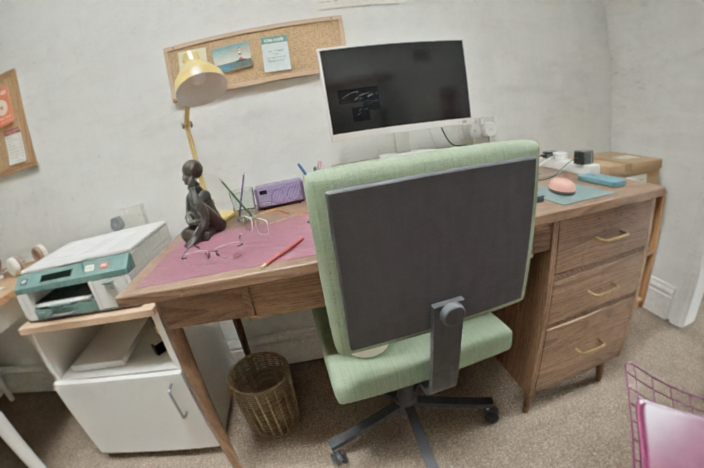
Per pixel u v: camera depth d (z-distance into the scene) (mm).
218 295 627
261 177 1170
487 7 1063
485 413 947
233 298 633
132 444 919
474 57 1123
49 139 996
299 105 1108
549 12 1089
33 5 822
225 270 627
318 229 463
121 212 1092
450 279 537
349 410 1116
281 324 1373
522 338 877
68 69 931
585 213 660
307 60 1048
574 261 724
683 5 760
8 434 640
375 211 459
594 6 1093
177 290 587
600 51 1165
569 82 1197
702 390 755
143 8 913
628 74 1111
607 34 1142
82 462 922
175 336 670
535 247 695
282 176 1180
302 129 1136
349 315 519
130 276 763
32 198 1050
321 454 949
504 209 508
